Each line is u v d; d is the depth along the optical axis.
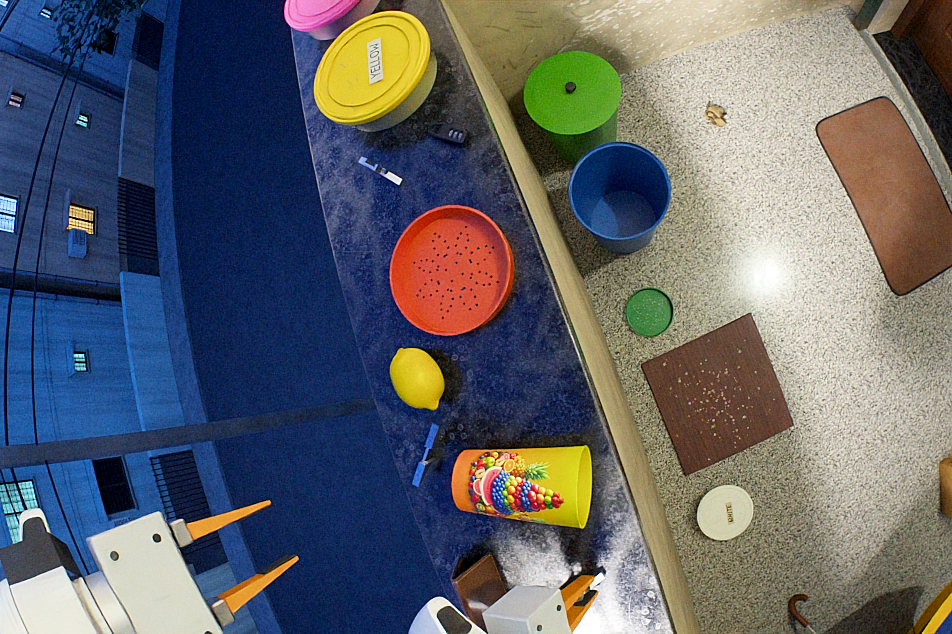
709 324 1.266
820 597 1.077
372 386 0.539
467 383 0.506
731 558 1.184
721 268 1.266
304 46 0.625
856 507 1.080
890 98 1.112
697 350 1.260
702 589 1.197
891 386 1.082
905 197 1.089
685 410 1.256
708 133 1.298
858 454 1.098
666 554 0.851
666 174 1.047
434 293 0.523
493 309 0.481
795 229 1.207
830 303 1.163
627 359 1.326
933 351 1.040
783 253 1.215
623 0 1.028
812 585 1.092
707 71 1.306
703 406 1.243
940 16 0.848
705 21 1.185
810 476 1.139
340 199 0.573
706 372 1.248
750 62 1.266
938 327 1.039
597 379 0.733
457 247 0.520
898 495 1.036
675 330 1.293
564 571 0.460
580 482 0.461
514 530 0.479
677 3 1.079
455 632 0.304
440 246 0.526
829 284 1.167
